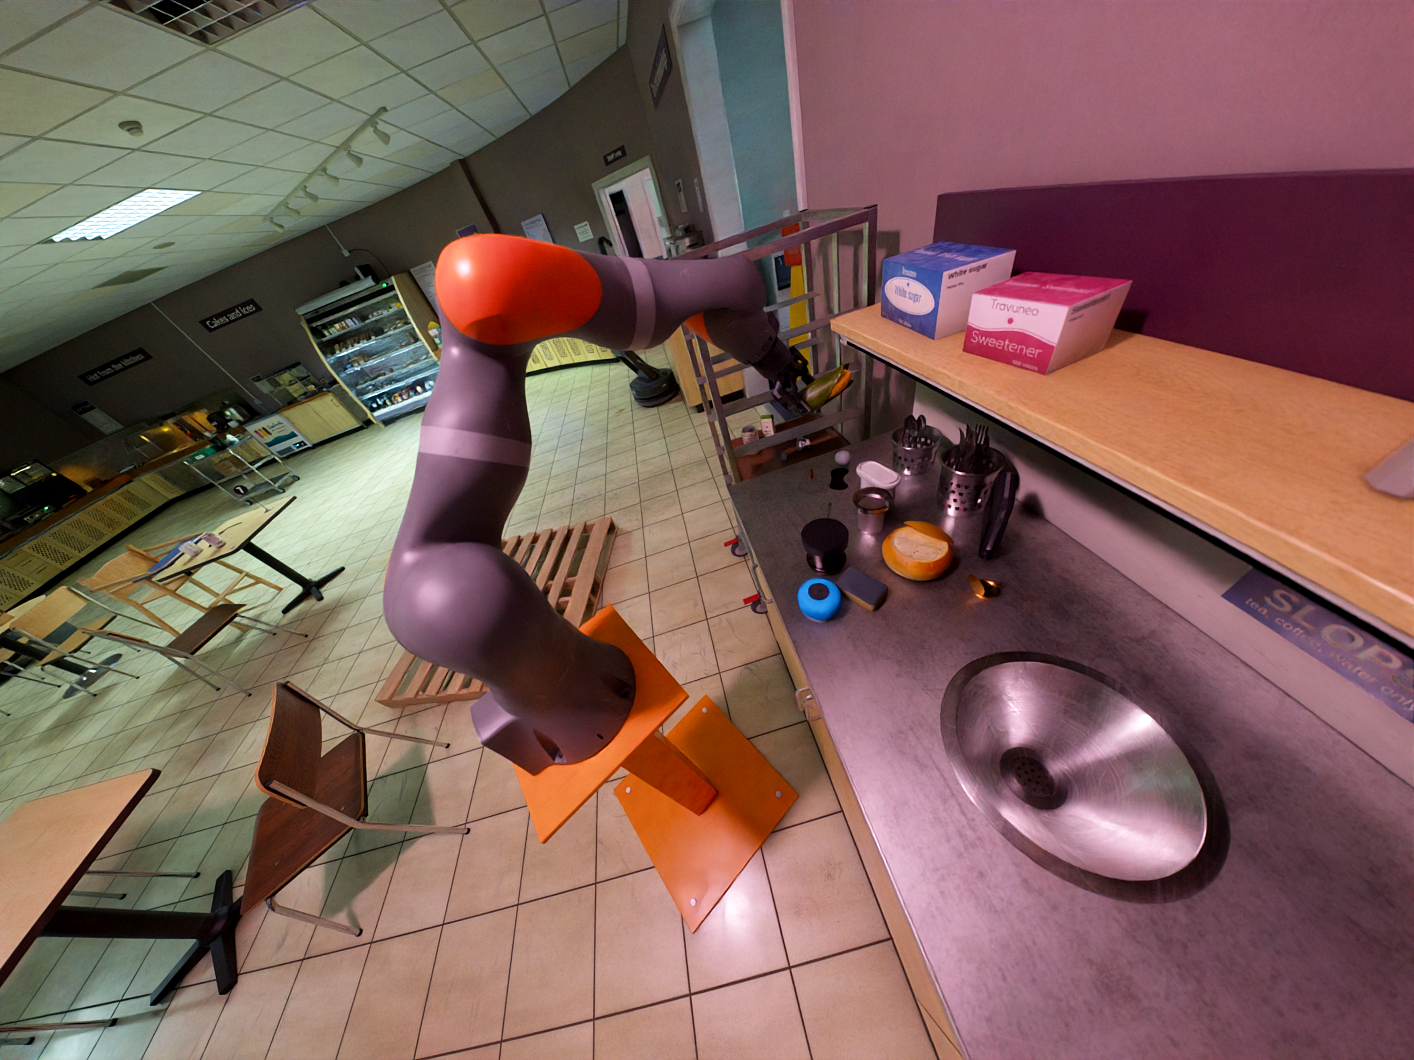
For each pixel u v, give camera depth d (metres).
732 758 1.408
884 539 0.839
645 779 0.954
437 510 0.467
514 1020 1.056
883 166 0.929
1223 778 0.435
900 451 0.936
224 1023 1.201
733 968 1.027
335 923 1.231
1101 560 0.671
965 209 0.705
